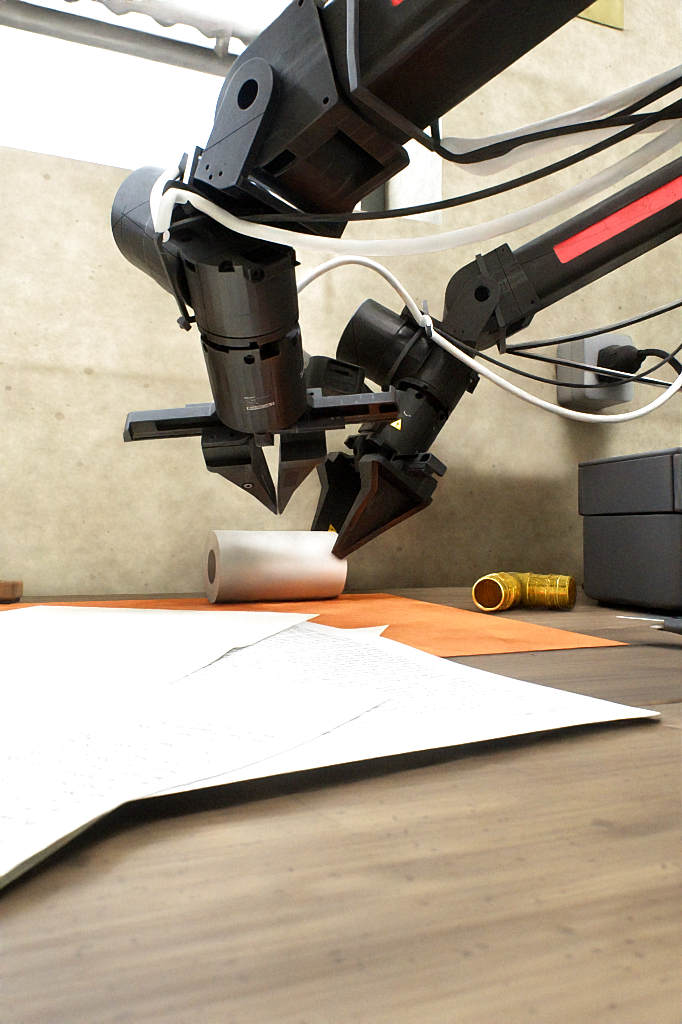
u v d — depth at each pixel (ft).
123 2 8.152
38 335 1.905
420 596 1.924
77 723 0.593
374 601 1.750
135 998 0.255
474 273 1.819
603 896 0.329
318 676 0.806
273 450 2.118
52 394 1.911
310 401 1.353
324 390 1.719
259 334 1.131
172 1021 0.243
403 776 0.488
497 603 1.592
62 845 0.378
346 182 1.072
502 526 2.383
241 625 1.232
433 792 0.459
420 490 1.672
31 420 1.891
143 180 1.182
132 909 0.315
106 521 1.946
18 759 0.496
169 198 1.049
